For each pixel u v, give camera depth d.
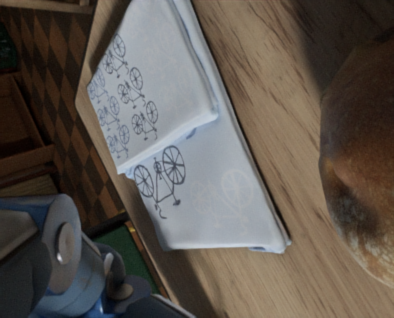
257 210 0.210
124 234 0.753
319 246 0.195
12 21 3.465
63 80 2.776
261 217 0.209
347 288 0.189
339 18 0.147
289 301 0.231
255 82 0.195
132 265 0.731
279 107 0.187
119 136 0.328
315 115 0.171
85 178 3.135
